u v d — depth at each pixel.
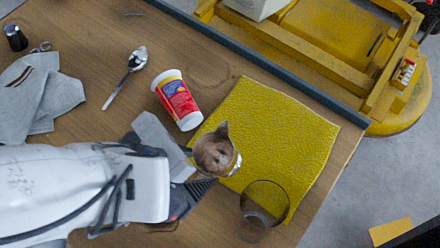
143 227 0.627
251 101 0.764
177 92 0.701
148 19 0.877
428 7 1.816
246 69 0.813
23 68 0.761
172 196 0.425
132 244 0.611
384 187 1.598
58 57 0.805
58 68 0.789
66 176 0.306
